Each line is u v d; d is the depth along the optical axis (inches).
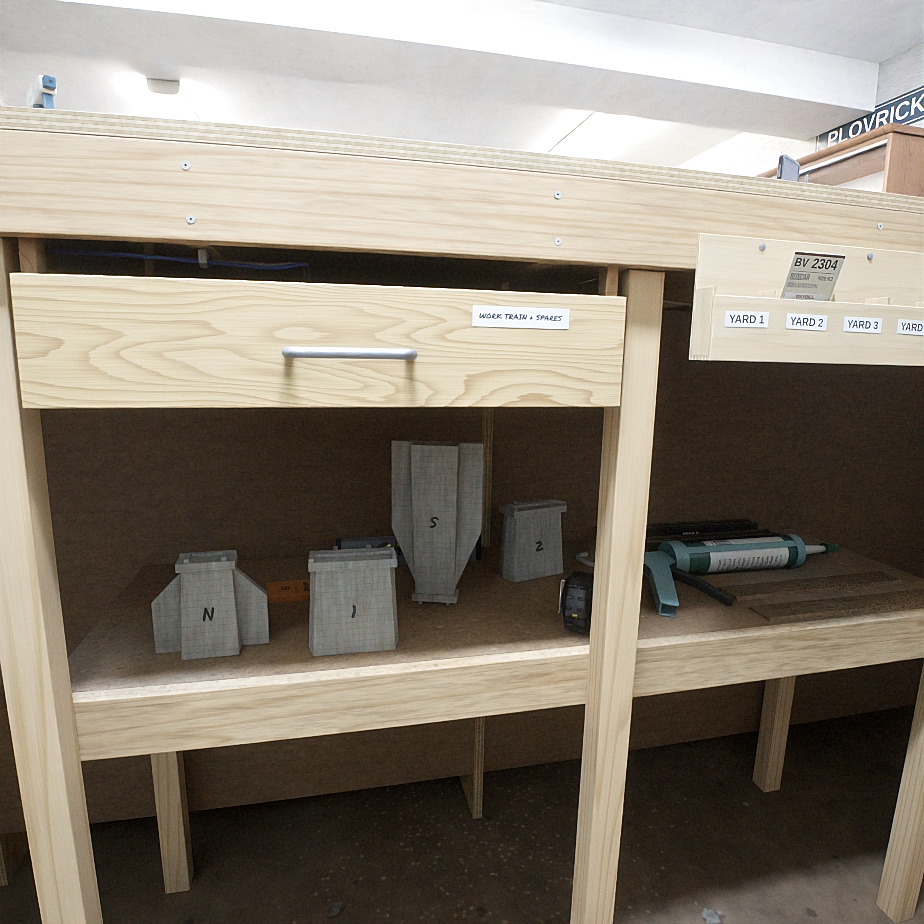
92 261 19.44
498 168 19.82
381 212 19.21
